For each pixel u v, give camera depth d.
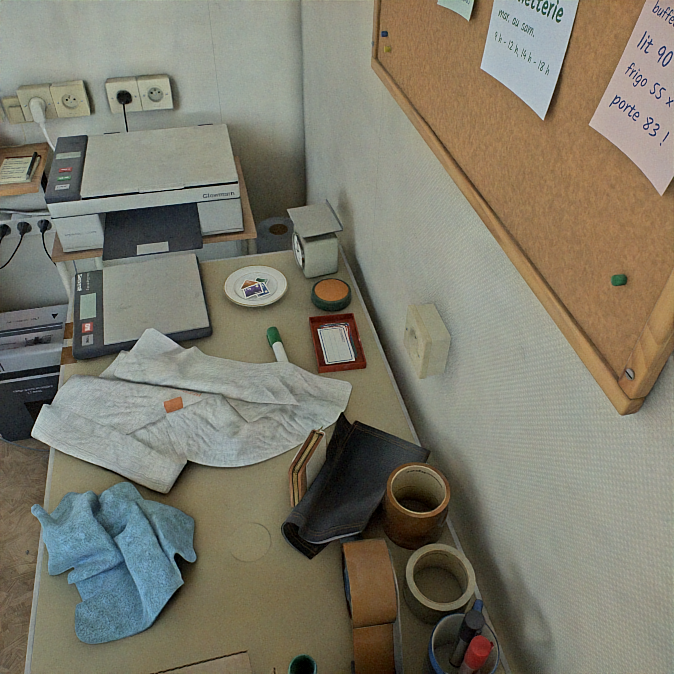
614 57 0.421
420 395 1.055
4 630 1.496
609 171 0.447
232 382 1.073
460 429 0.884
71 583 0.797
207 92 1.682
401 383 1.165
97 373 1.107
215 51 1.612
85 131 1.676
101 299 1.212
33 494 1.775
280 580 0.838
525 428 0.678
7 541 1.667
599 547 0.563
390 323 1.179
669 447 0.449
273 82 1.706
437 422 0.984
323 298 1.231
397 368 1.178
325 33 1.352
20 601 1.549
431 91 0.760
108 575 0.829
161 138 1.532
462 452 0.890
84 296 1.217
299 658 0.628
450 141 0.726
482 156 0.648
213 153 1.479
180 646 0.772
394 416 1.050
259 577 0.841
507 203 0.610
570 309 0.526
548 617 0.689
